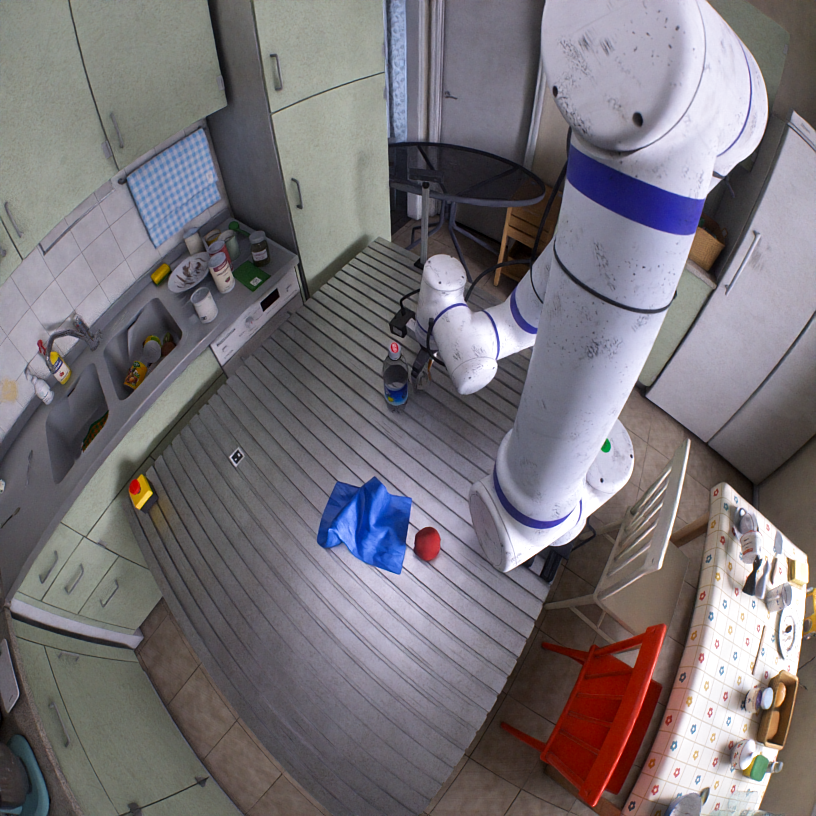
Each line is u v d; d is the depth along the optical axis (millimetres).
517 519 471
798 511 871
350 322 1177
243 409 987
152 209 1024
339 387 1028
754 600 553
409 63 2039
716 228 1204
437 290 674
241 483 855
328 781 461
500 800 817
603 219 209
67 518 682
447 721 543
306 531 789
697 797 256
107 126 607
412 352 1107
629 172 176
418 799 440
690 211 169
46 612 606
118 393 901
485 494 540
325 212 1261
